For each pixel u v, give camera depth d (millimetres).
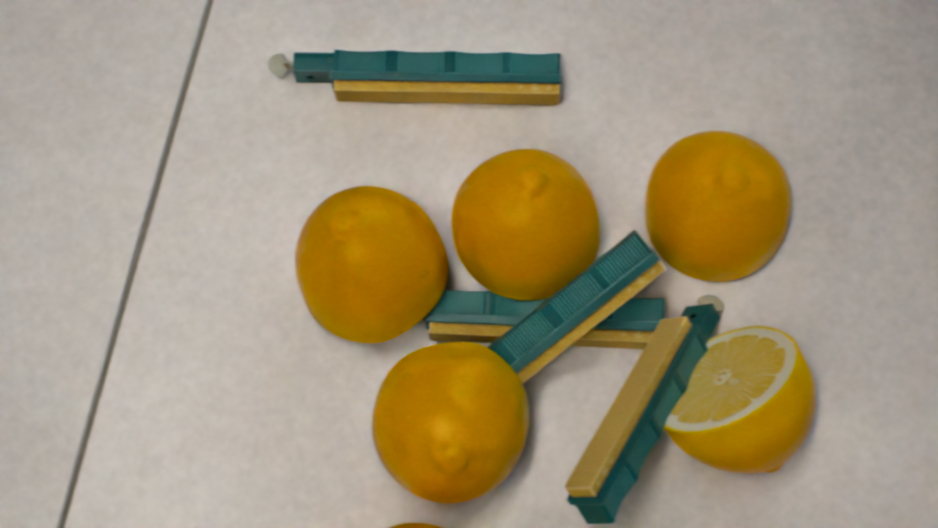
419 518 645
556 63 674
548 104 682
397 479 617
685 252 646
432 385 606
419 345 661
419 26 695
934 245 668
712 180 630
